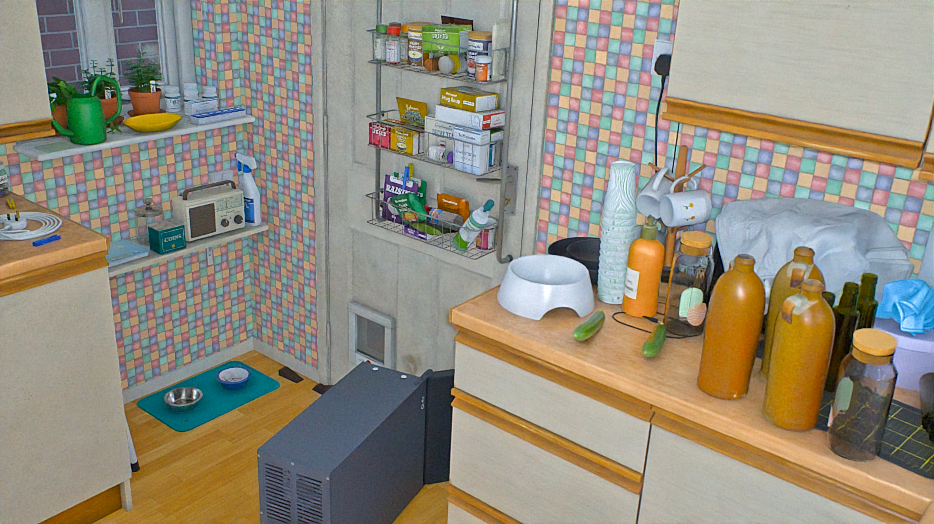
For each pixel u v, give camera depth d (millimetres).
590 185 2411
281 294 3457
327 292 3271
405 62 2532
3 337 2218
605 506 1919
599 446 1885
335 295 3246
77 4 2894
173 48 3206
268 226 3392
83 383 2431
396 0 2684
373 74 2827
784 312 1539
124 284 3118
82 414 2456
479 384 2065
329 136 3034
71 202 2880
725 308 1648
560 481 1984
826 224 1850
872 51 1580
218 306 3475
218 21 3122
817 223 1852
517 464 2056
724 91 1771
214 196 3105
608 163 2355
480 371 2052
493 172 2627
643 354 1834
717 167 2164
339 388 2625
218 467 2919
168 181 3142
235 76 3241
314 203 3180
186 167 3184
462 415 2131
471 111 2465
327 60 2939
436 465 2847
